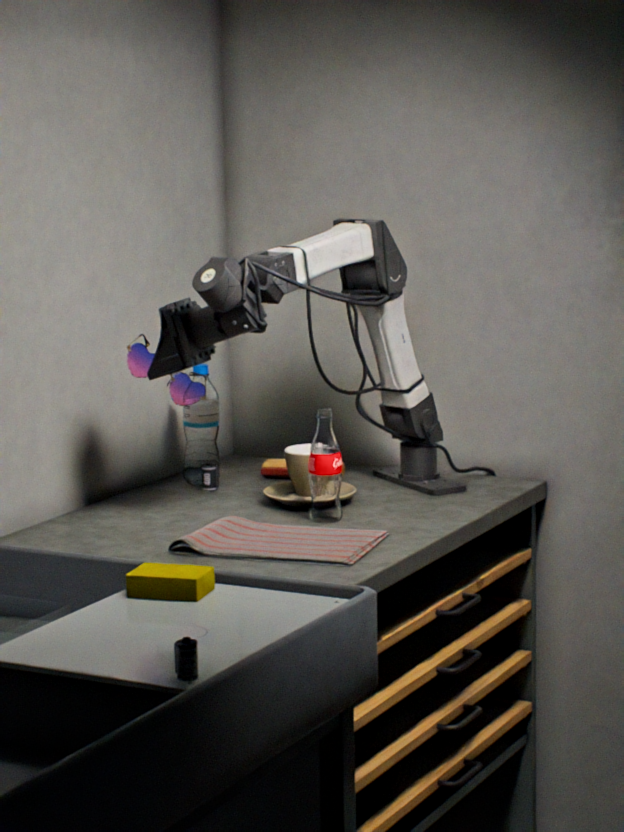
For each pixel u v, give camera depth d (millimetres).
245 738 2171
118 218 3107
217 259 2780
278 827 2681
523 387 3195
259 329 2865
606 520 3165
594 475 3162
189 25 3262
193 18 3272
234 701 2143
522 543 3203
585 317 3123
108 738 1926
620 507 3150
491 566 3081
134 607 2444
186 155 3280
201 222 3338
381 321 3044
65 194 2972
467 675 3129
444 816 3362
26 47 2859
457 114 3169
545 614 3247
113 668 2193
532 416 3197
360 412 3110
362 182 3272
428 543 2774
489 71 3130
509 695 3262
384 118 3232
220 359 3425
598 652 3212
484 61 3131
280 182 3347
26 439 2922
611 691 3213
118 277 3118
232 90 3361
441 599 2895
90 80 3012
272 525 2881
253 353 3431
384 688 2765
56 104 2936
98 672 2179
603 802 3255
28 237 2894
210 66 3331
